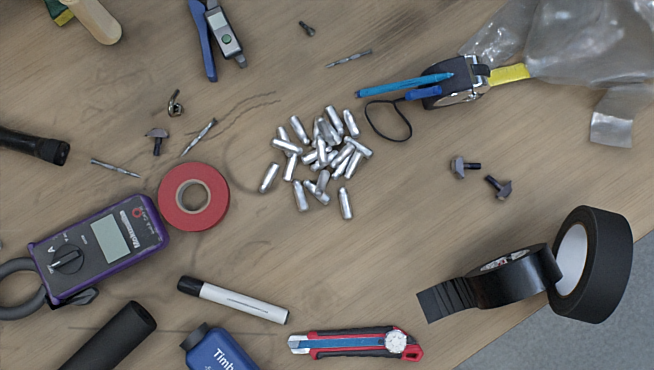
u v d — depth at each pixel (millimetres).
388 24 748
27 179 725
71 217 719
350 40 746
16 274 710
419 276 708
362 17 749
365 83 738
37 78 741
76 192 723
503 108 733
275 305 704
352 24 748
